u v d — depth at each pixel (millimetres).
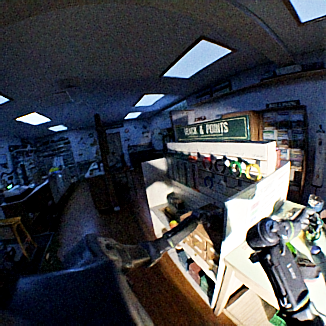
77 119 4424
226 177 925
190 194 1446
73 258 184
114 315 74
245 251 550
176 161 1429
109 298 92
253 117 1991
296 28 540
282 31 710
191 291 1001
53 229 2219
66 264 178
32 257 546
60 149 5832
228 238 543
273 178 655
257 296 630
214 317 668
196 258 856
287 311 91
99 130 2562
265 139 2006
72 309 70
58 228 2266
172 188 1838
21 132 3370
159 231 1858
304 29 480
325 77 779
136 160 7201
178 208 1567
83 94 2414
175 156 1425
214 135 1041
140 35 1097
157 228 1837
